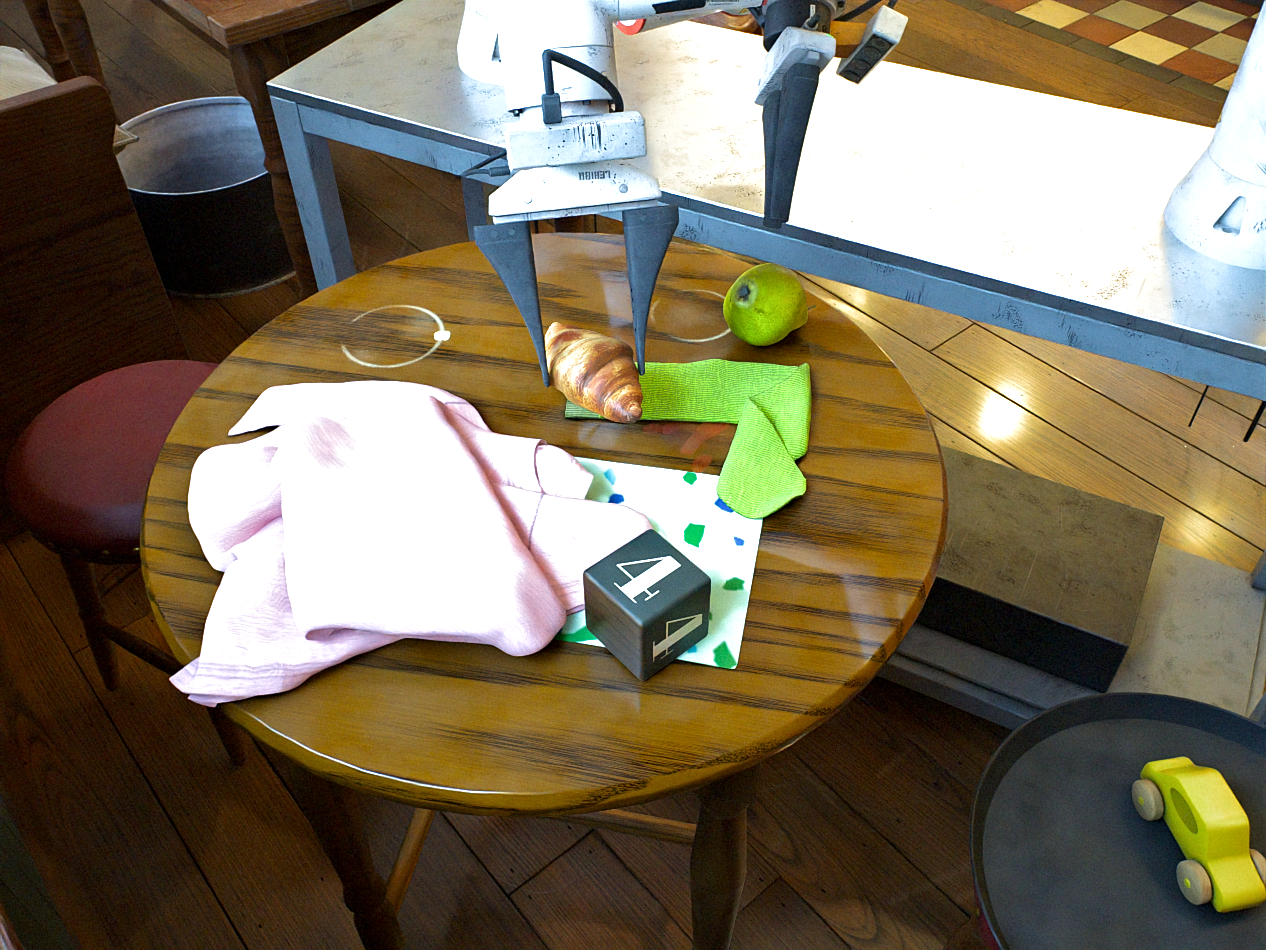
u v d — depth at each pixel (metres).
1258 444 1.948
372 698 0.716
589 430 0.894
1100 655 1.369
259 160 2.508
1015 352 2.136
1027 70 2.978
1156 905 0.897
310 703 0.714
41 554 1.798
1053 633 1.383
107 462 1.281
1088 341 1.031
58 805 1.483
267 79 1.572
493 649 0.742
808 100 0.924
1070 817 0.952
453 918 1.369
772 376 0.933
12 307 1.621
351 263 1.523
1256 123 0.980
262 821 1.463
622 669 0.730
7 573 1.771
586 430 0.894
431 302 1.019
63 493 1.250
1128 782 0.974
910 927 1.355
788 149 0.937
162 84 2.976
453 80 1.331
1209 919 0.889
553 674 0.727
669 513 0.827
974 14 3.236
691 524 0.819
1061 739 1.005
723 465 0.854
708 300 1.016
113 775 1.514
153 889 1.400
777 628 0.752
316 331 0.990
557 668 0.731
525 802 0.668
